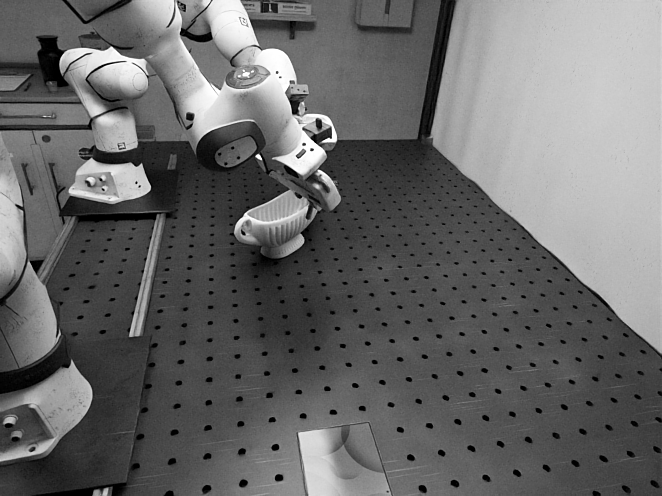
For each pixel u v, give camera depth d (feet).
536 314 3.419
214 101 2.394
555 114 4.037
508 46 4.649
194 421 2.470
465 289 3.628
